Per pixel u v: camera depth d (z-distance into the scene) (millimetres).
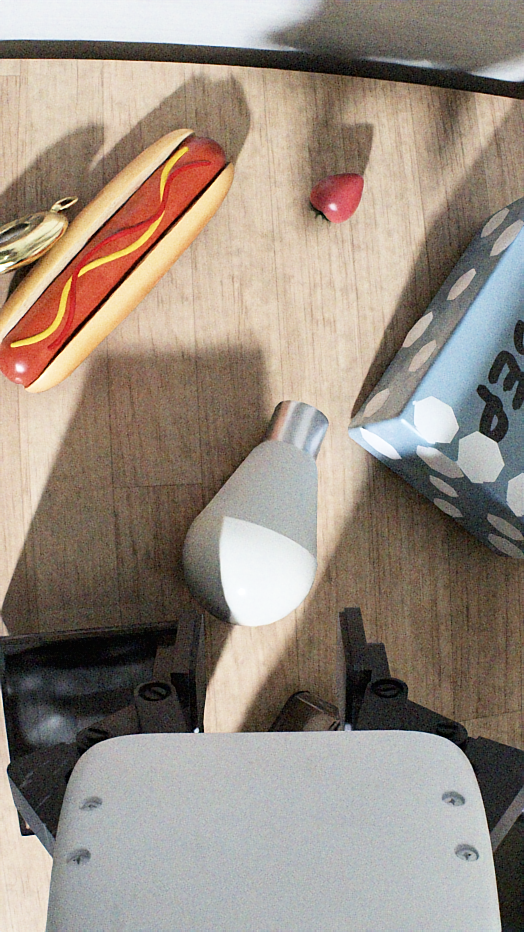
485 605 466
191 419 430
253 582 373
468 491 408
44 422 412
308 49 464
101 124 426
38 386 390
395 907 162
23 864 396
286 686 435
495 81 505
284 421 415
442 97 478
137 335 425
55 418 413
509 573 471
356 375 454
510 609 470
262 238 445
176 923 159
